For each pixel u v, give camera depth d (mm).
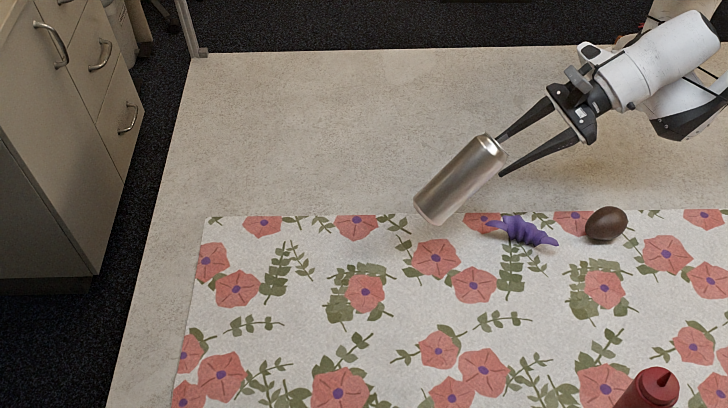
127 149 2127
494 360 1022
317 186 1260
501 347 1037
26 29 1508
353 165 1293
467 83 1439
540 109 1036
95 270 1858
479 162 999
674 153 1296
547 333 1051
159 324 1078
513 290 1102
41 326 1891
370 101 1409
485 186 1252
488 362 1019
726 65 1460
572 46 1513
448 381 996
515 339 1045
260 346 1046
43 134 1575
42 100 1574
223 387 998
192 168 1296
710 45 947
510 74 1455
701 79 1433
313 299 1099
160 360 1038
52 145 1619
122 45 2513
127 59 2571
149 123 2415
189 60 2641
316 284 1117
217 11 2848
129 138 2148
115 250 2056
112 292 1959
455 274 1124
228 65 1494
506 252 1151
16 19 1445
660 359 1016
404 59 1495
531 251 1151
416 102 1404
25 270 1847
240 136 1350
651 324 1057
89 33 1855
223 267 1143
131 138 2166
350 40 2702
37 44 1557
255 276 1129
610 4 2824
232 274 1133
